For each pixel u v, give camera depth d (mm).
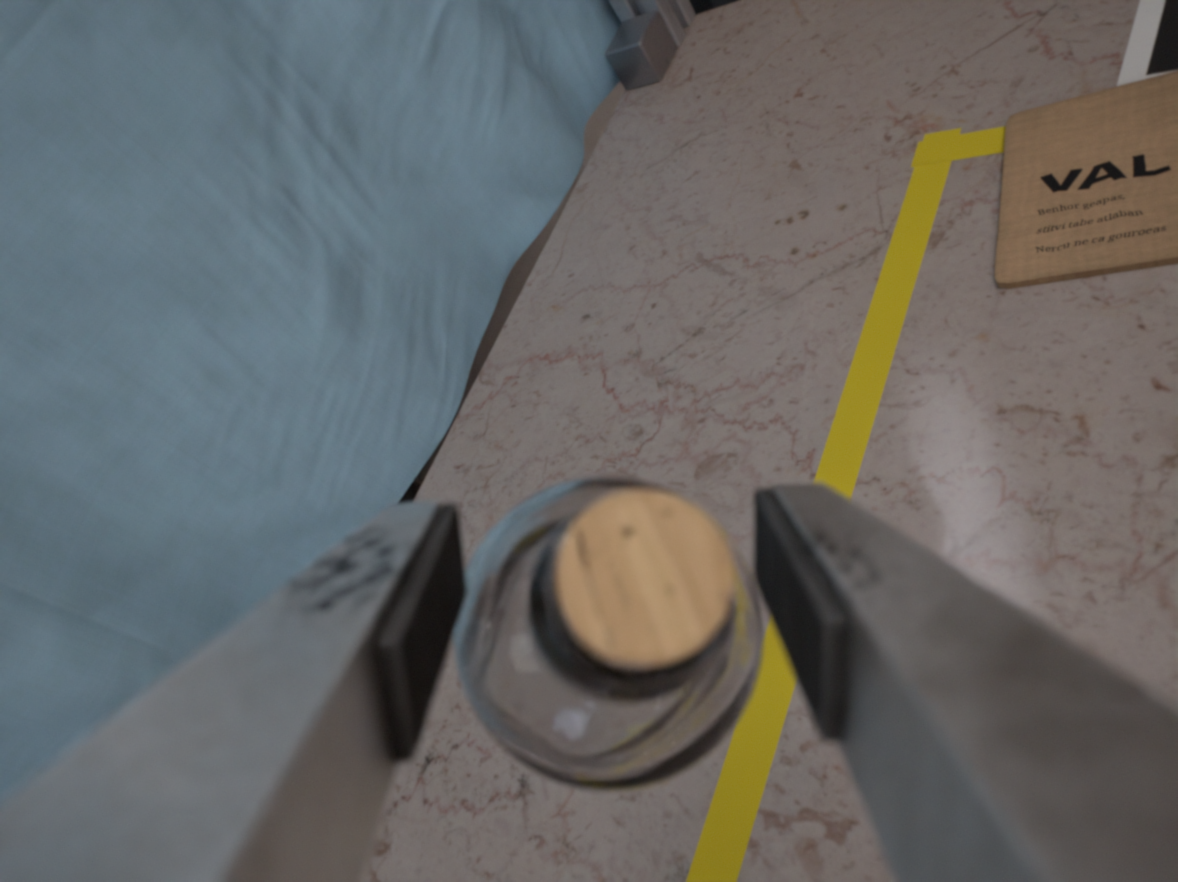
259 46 463
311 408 495
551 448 498
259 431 478
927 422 373
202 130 433
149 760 51
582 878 347
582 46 663
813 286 454
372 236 522
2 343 386
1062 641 59
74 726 403
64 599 398
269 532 498
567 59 659
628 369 499
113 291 412
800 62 571
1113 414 331
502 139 593
